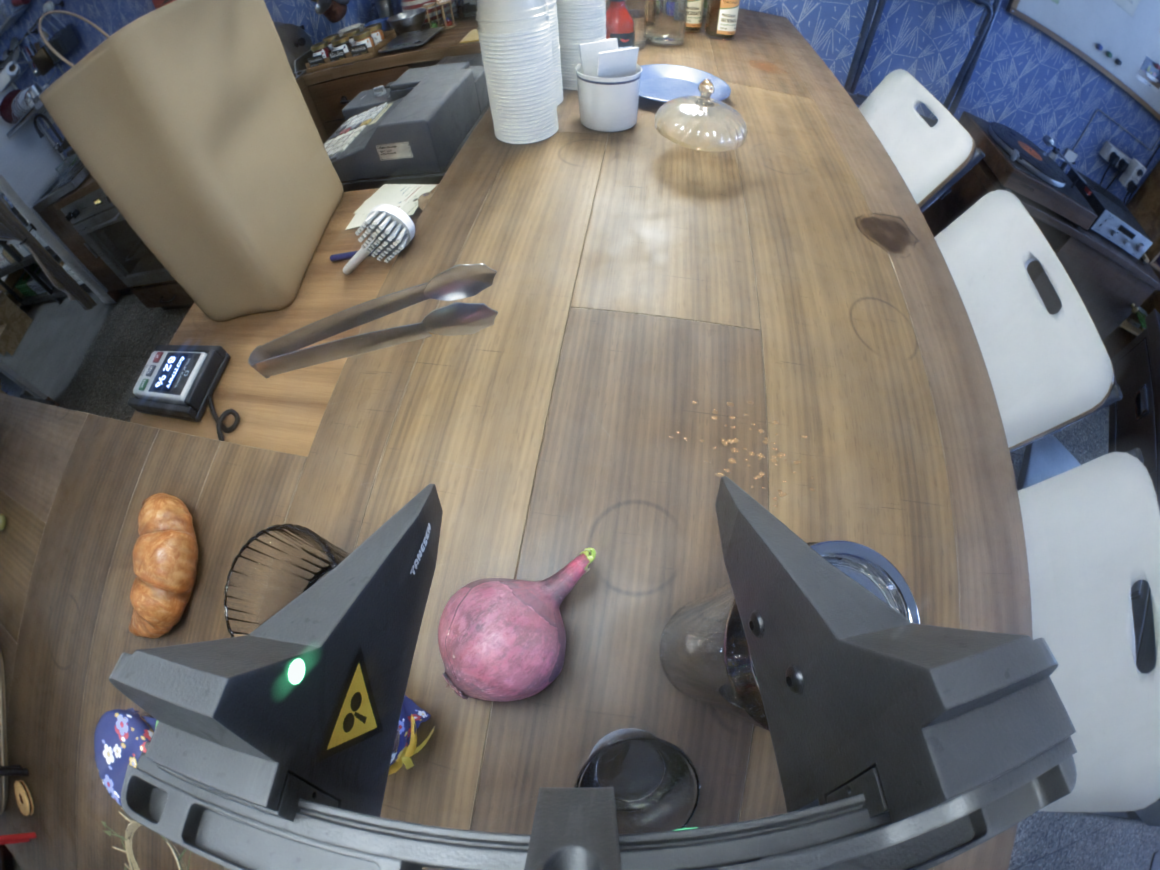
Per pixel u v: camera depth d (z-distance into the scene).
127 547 0.308
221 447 0.348
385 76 1.006
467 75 0.636
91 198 1.053
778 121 0.545
